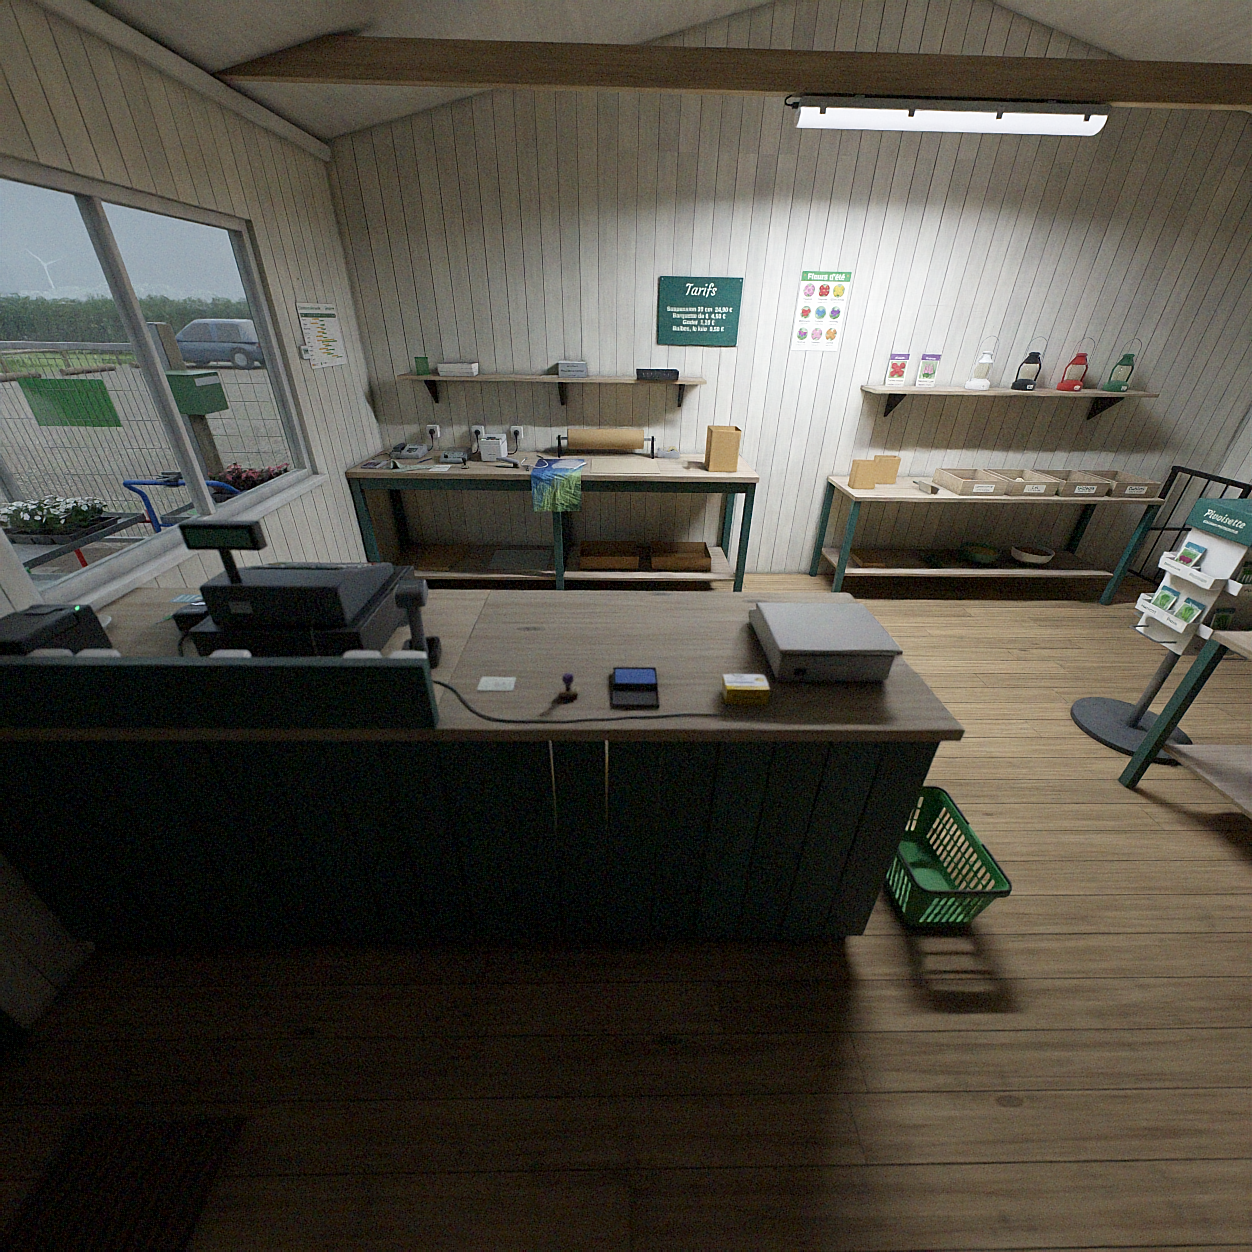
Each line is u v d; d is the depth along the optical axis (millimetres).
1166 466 3849
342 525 3145
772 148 2946
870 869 1489
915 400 3601
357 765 1265
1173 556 2315
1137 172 3025
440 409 3578
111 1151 1253
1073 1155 1280
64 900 1496
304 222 2743
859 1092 1380
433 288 3241
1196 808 2214
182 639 1463
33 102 1464
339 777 1283
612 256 3176
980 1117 1338
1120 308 3354
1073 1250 1148
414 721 1165
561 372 3307
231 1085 1369
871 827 1403
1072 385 3404
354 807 1334
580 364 3293
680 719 1220
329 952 1658
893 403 3516
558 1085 1380
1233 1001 1580
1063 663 3153
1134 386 3581
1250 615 2191
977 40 2750
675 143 2929
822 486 3878
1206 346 3469
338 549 3101
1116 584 3739
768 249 3173
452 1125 1308
